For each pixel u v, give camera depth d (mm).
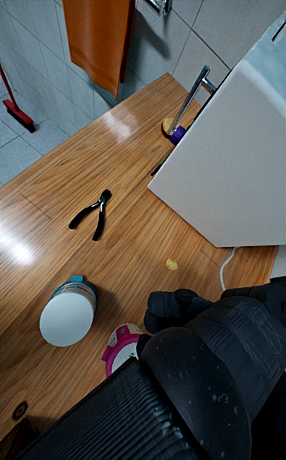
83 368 228
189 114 430
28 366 208
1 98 1122
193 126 156
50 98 977
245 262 380
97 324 248
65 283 237
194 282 321
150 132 368
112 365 193
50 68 761
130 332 226
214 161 173
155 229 317
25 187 256
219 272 347
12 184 250
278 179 145
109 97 682
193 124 155
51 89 895
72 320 188
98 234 268
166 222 329
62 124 1155
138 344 81
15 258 231
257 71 100
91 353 236
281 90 105
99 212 279
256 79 101
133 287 279
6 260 226
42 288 234
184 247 331
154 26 395
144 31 417
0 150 1047
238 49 337
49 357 218
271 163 138
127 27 399
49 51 677
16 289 223
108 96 681
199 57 390
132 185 322
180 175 226
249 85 105
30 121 1057
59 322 183
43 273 239
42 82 894
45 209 259
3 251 227
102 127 328
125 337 210
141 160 342
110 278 269
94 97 737
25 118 1042
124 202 308
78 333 187
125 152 333
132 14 372
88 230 275
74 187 282
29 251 239
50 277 241
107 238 282
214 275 341
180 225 339
